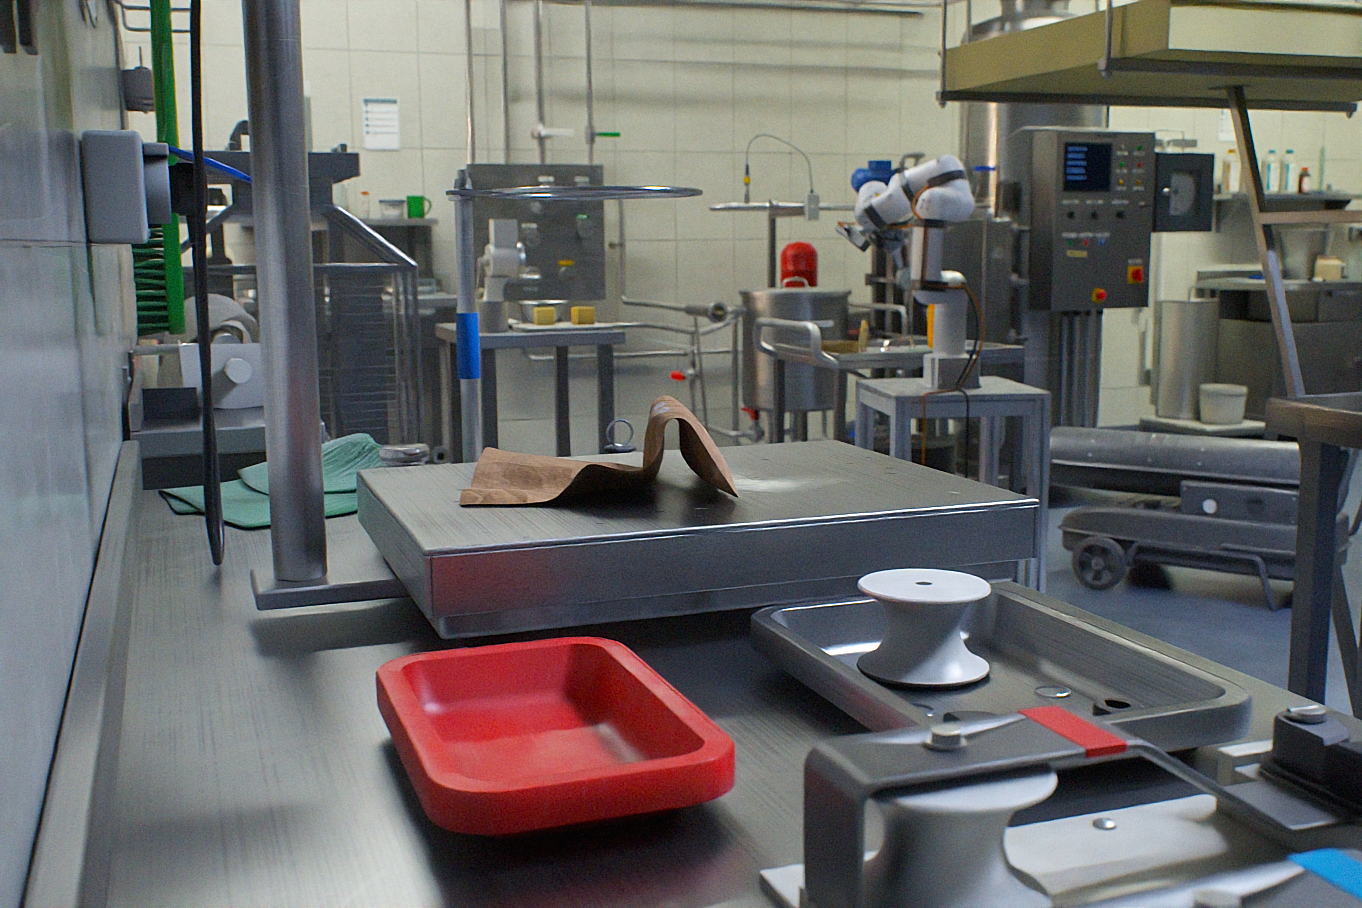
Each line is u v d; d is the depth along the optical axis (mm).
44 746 518
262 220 861
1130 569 4790
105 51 1702
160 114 1668
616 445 1514
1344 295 7148
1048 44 2516
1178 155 5860
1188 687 681
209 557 1090
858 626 820
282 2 842
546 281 6166
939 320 3472
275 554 896
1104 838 553
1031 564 3404
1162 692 697
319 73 5898
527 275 5961
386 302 5614
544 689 734
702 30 6439
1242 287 7239
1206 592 4473
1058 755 462
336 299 2602
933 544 894
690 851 558
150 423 1512
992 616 838
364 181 6022
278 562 894
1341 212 2544
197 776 642
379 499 945
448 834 576
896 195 3480
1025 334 5964
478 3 6080
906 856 462
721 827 581
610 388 4150
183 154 1038
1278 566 4201
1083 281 5764
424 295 5781
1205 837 553
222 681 781
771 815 592
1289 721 550
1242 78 2658
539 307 4457
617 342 4106
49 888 420
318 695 755
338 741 685
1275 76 2446
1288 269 7435
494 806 542
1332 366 7229
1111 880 517
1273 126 7602
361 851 561
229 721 715
